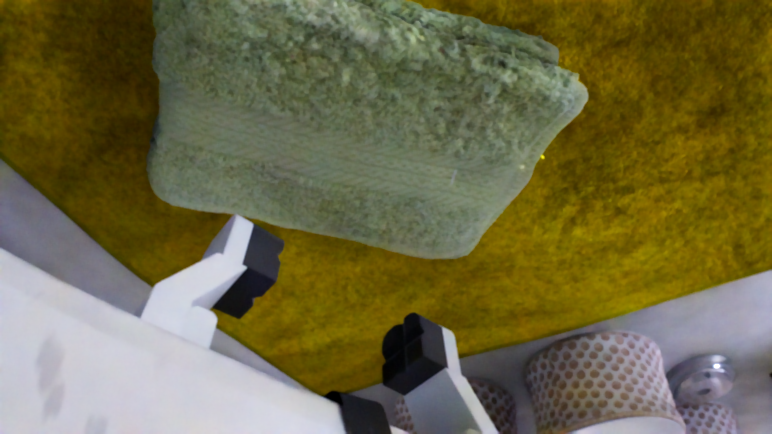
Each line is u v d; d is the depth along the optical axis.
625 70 0.216
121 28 0.213
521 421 0.453
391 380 0.145
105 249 0.309
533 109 0.203
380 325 0.353
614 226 0.280
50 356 0.067
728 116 0.228
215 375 0.083
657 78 0.218
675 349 0.368
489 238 0.290
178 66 0.194
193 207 0.239
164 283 0.098
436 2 0.201
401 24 0.183
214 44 0.187
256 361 0.400
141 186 0.274
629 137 0.240
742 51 0.205
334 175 0.225
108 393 0.069
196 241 0.302
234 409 0.081
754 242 0.282
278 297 0.336
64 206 0.286
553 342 0.365
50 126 0.248
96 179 0.271
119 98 0.237
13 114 0.243
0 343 0.063
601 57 0.213
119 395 0.070
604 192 0.263
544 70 0.195
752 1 0.190
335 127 0.207
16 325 0.066
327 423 0.091
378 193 0.231
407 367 0.141
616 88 0.223
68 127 0.249
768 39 0.200
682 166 0.249
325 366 0.392
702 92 0.221
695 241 0.284
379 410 0.101
